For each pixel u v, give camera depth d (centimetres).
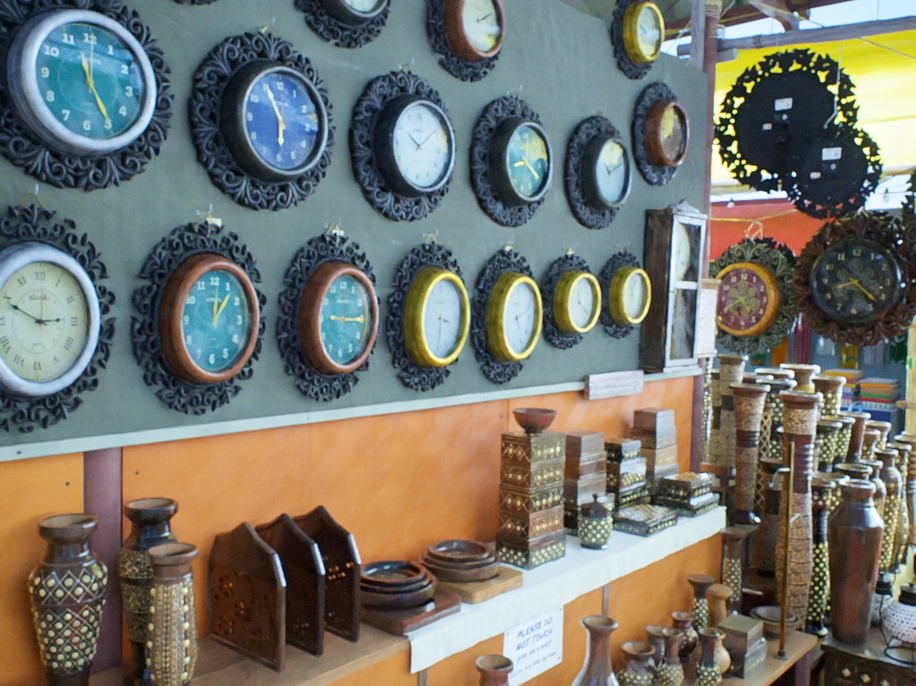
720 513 282.7
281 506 184.3
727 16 432.3
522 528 215.9
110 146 141.4
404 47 202.6
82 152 141.0
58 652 133.4
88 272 147.8
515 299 231.3
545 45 245.5
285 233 179.3
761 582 301.6
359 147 189.7
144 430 155.8
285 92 169.5
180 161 160.1
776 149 330.4
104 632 153.8
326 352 179.5
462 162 220.6
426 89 204.0
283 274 179.5
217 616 163.8
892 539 348.1
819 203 308.3
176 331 152.8
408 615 174.9
